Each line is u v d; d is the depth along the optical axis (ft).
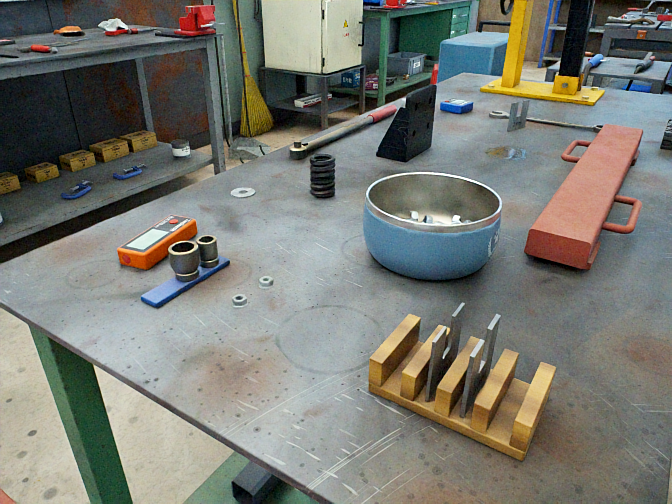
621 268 2.332
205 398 1.619
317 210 2.858
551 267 2.336
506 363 1.567
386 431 1.509
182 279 2.152
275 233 2.611
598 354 1.815
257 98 12.719
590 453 1.446
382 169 3.436
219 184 3.184
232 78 12.456
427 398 1.552
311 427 1.520
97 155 9.403
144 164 9.314
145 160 9.502
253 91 12.568
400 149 3.538
